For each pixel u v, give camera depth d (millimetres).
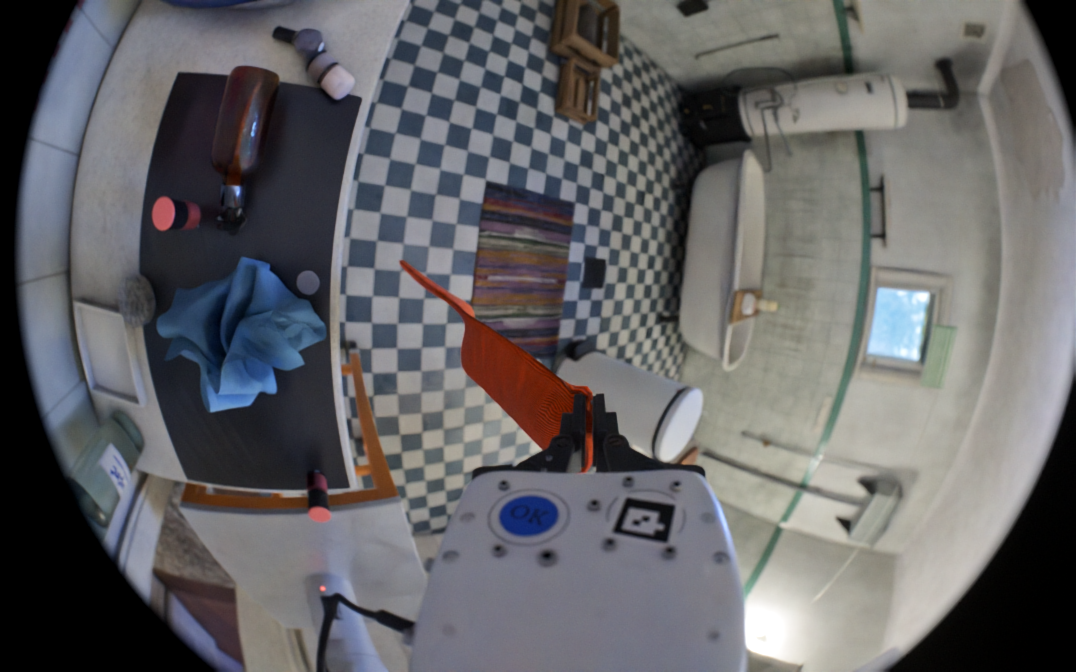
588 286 1632
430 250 1101
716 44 1548
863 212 1401
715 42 1532
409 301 1060
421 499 1073
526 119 1316
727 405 2087
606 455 122
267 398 236
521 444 1426
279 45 212
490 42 1159
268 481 214
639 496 84
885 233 1206
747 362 2028
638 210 1870
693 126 2076
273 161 238
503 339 255
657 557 56
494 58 1182
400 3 296
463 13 1057
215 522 124
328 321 292
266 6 169
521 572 55
